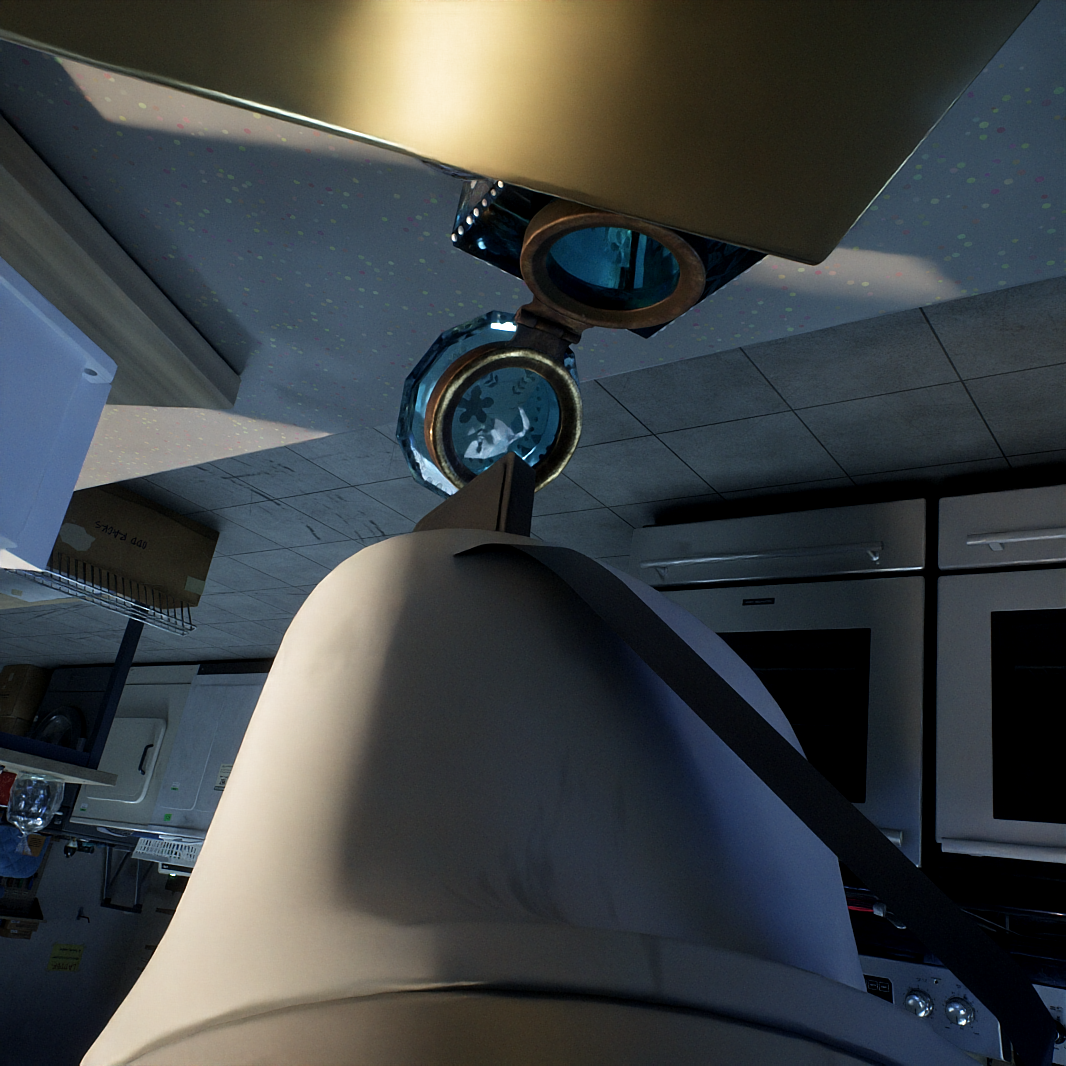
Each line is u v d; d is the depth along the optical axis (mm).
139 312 331
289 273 321
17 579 3590
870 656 2205
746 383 2062
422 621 93
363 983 61
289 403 406
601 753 85
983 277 272
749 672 112
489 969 60
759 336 312
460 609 94
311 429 426
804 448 2277
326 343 357
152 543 3280
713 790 90
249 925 69
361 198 281
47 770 3196
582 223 205
